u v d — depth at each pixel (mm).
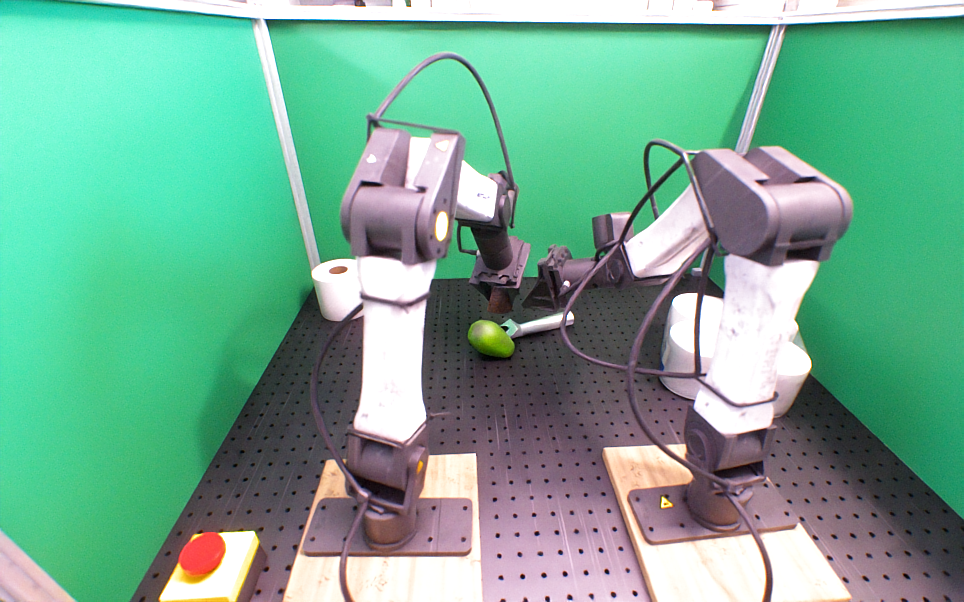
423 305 444
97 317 443
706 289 1086
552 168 984
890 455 651
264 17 786
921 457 615
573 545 532
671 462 616
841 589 475
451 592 469
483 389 767
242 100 749
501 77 879
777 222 364
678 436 679
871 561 518
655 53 873
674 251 532
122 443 471
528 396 753
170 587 438
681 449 636
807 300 812
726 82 909
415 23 821
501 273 767
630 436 679
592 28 843
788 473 623
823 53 762
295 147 927
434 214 382
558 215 1046
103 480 445
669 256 546
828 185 389
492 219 600
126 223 484
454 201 422
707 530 521
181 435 568
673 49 871
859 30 693
